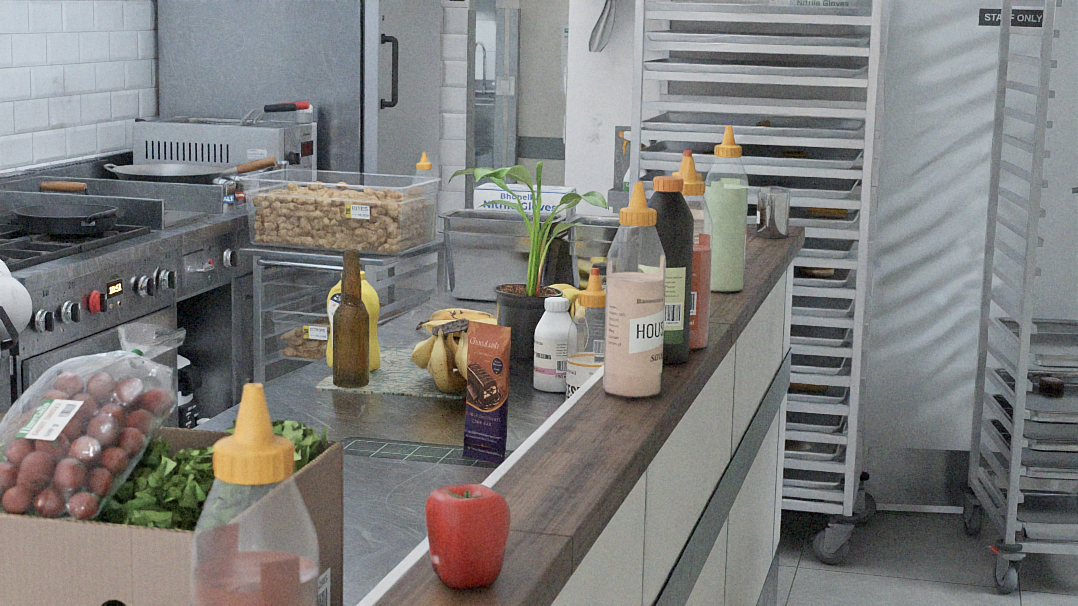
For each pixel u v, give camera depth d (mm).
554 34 7688
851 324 4626
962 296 5119
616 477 1762
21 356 3889
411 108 6081
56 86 5306
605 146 5198
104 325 4262
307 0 5727
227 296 5010
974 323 5130
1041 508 4826
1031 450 4769
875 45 4465
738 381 2912
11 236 4423
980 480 5213
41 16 5193
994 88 5004
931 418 5191
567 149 5229
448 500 1397
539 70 7733
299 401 2725
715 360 2451
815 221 4618
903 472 5226
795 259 4633
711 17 4578
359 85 5733
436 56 6328
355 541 1874
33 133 5198
